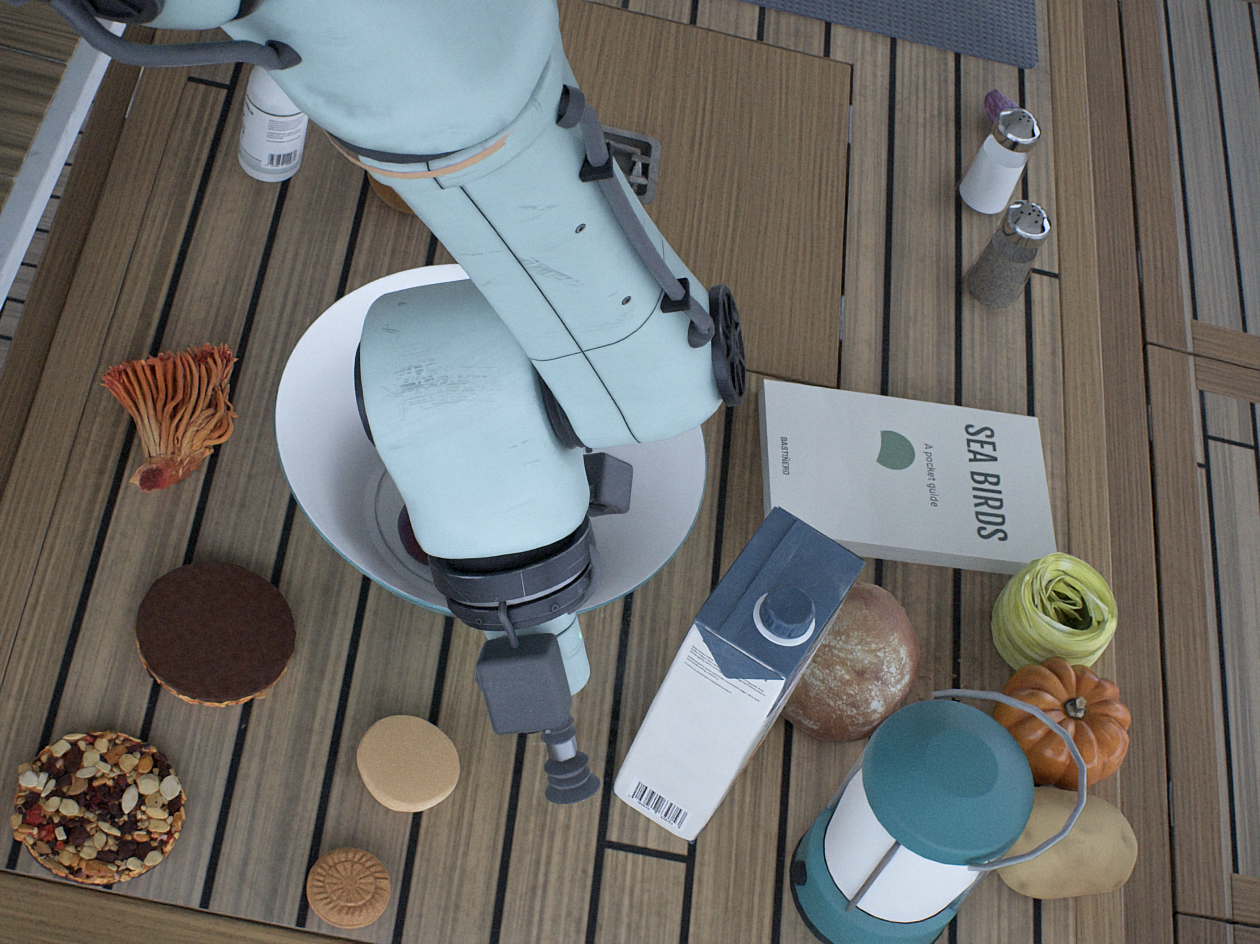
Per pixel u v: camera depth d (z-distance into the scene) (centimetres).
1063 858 125.9
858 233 157.3
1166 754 175.4
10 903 115.2
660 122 159.2
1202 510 190.0
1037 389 152.6
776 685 112.1
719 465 142.6
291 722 125.2
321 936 118.4
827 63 166.8
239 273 142.8
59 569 127.5
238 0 56.9
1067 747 130.0
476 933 120.4
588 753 128.4
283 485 134.3
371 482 133.7
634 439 88.6
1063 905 129.5
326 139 151.1
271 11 60.4
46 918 115.2
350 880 119.0
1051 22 175.8
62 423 133.2
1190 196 212.9
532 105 66.0
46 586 126.6
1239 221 212.5
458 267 134.0
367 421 89.9
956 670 137.5
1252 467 194.3
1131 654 179.3
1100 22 225.2
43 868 116.8
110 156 150.0
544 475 89.5
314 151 150.3
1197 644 181.4
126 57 58.0
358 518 131.2
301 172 148.9
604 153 70.7
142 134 147.7
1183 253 208.0
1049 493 147.4
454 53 62.7
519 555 91.3
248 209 146.1
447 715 127.7
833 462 142.8
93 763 120.0
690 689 116.0
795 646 112.4
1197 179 214.6
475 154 66.0
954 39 171.4
